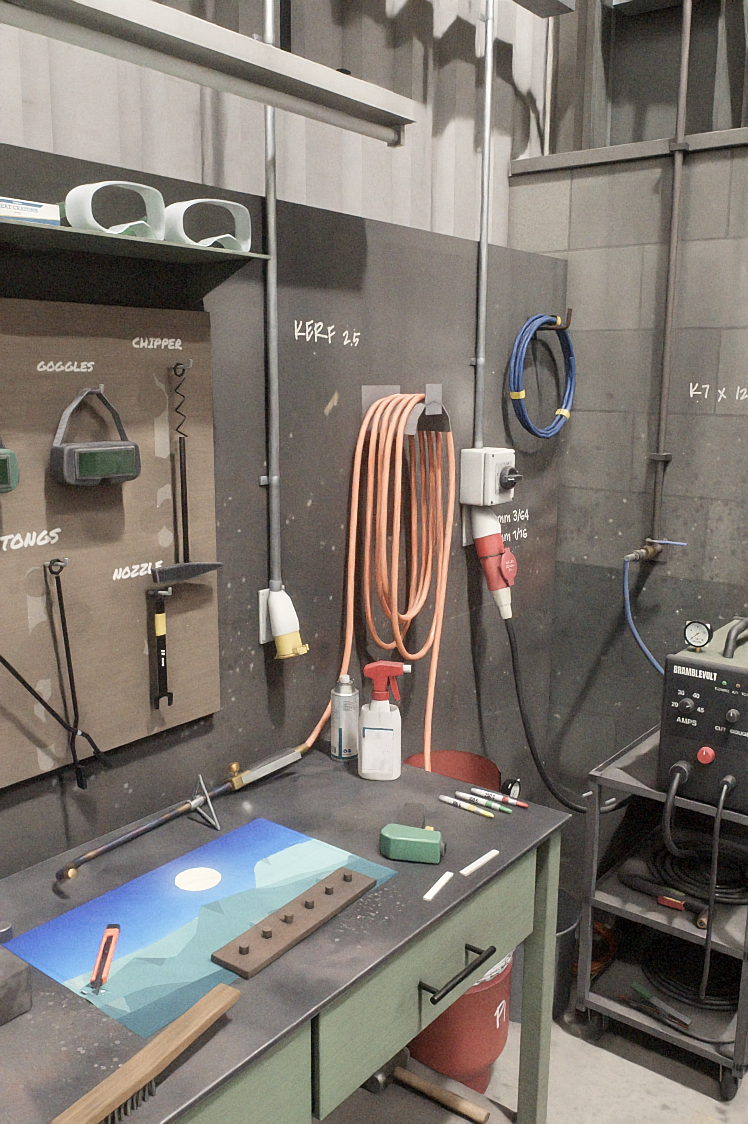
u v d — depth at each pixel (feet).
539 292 8.730
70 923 4.650
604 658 9.452
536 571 9.340
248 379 6.033
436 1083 6.694
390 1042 4.600
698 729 7.130
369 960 4.382
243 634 6.282
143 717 5.600
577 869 10.002
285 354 6.263
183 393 5.533
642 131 8.805
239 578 6.189
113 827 5.624
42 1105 3.487
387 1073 6.608
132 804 5.716
